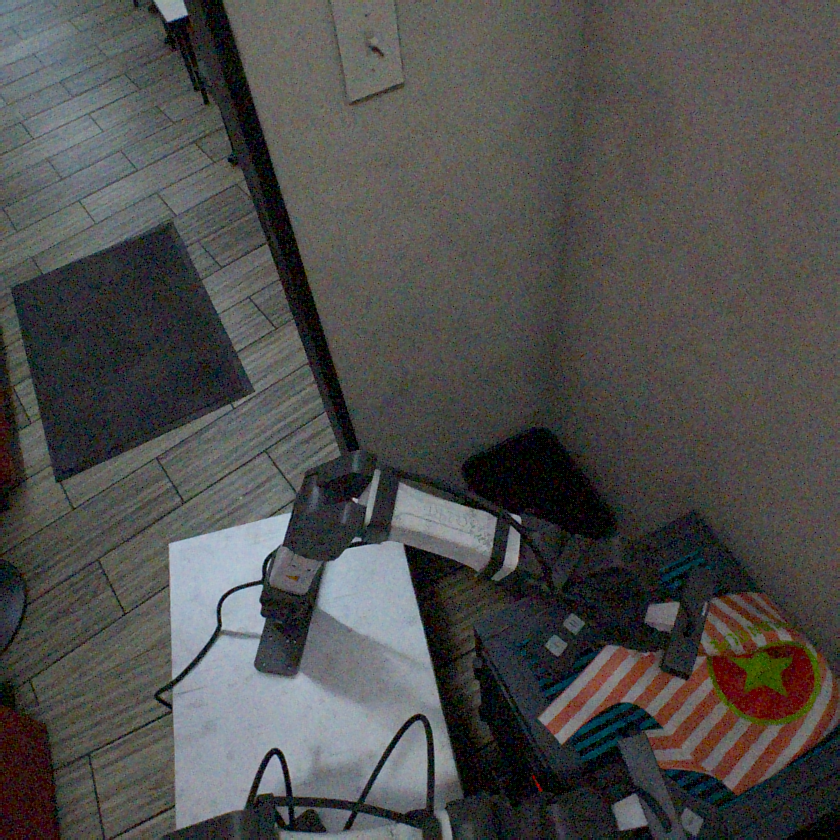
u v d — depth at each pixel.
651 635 0.836
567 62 0.912
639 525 1.354
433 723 1.020
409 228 0.999
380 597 1.136
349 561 1.178
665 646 0.842
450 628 1.616
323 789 0.989
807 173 0.665
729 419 0.942
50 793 1.496
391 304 1.094
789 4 0.609
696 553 1.066
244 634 1.130
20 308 2.417
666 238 0.905
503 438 1.543
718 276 0.842
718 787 0.892
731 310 0.846
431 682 1.052
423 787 0.975
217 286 2.360
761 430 0.889
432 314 1.152
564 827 0.635
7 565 1.837
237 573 1.191
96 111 3.089
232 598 1.167
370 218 0.957
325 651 1.098
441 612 1.640
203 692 1.086
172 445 2.010
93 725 1.593
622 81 0.856
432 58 0.828
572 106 0.967
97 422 2.086
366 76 0.801
